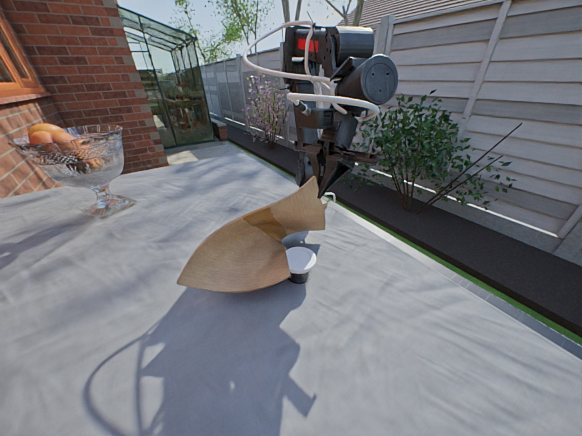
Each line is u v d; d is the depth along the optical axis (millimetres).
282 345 342
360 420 264
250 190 818
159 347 343
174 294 428
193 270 360
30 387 298
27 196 824
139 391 294
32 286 451
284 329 364
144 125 2553
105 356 332
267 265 430
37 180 1332
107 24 2047
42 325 377
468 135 1757
